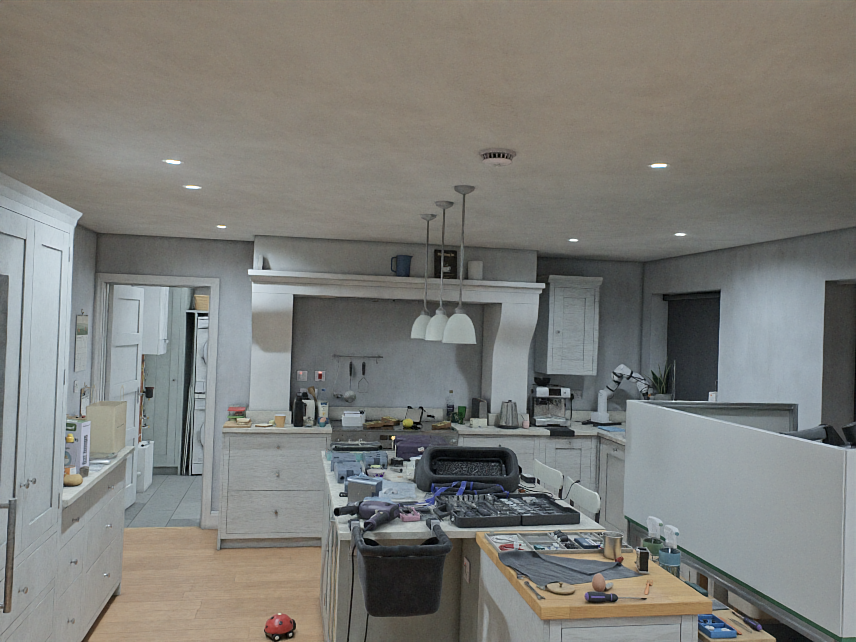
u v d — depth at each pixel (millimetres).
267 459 5646
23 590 2786
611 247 5751
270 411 5875
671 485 3197
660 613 2291
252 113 2361
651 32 1620
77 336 5513
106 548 4223
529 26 1608
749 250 5278
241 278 6199
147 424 8094
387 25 1629
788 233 4660
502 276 6090
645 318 6779
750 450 2678
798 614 2421
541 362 6465
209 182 3589
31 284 2792
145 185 3738
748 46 1682
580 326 6377
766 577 2571
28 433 2822
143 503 6899
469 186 3433
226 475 5591
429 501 3444
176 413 8148
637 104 2131
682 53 1735
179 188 3788
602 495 6023
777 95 2015
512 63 1835
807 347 4655
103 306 6004
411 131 2509
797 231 4560
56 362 3149
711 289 5745
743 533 2702
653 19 1553
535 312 6062
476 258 6050
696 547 2995
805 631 2402
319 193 3784
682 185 3266
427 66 1876
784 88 1957
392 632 3251
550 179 3230
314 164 3091
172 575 5011
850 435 2834
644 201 3693
